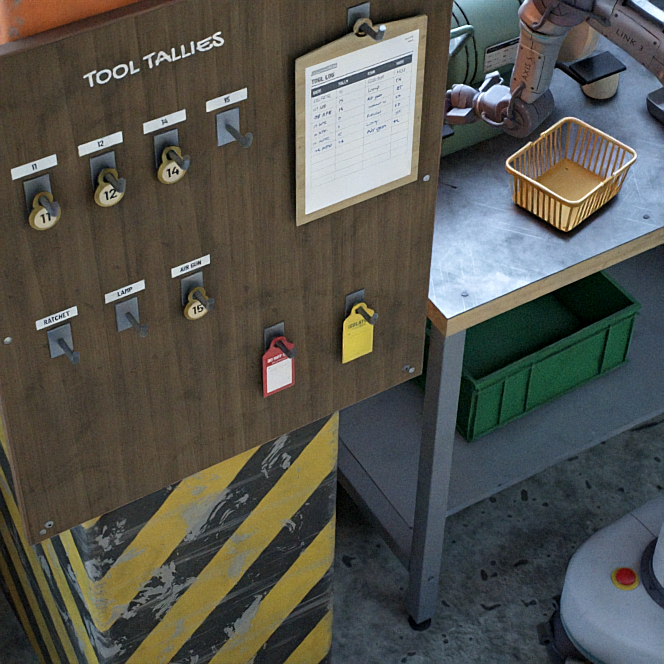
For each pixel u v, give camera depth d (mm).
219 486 2211
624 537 2815
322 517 2400
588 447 3085
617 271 3407
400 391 3159
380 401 3140
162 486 2111
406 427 3094
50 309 1794
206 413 2062
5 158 1623
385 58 1800
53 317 1803
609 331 3092
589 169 2532
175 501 2180
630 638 2676
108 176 1688
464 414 3042
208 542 2284
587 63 2586
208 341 1973
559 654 2833
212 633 2445
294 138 1825
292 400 2142
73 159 1672
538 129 2622
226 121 1749
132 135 1694
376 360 2185
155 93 1673
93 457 1998
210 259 1880
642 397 3156
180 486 2164
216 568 2337
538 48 2037
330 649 2679
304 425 2194
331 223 1953
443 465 2647
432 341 2458
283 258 1948
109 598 2243
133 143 1701
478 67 2487
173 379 1984
